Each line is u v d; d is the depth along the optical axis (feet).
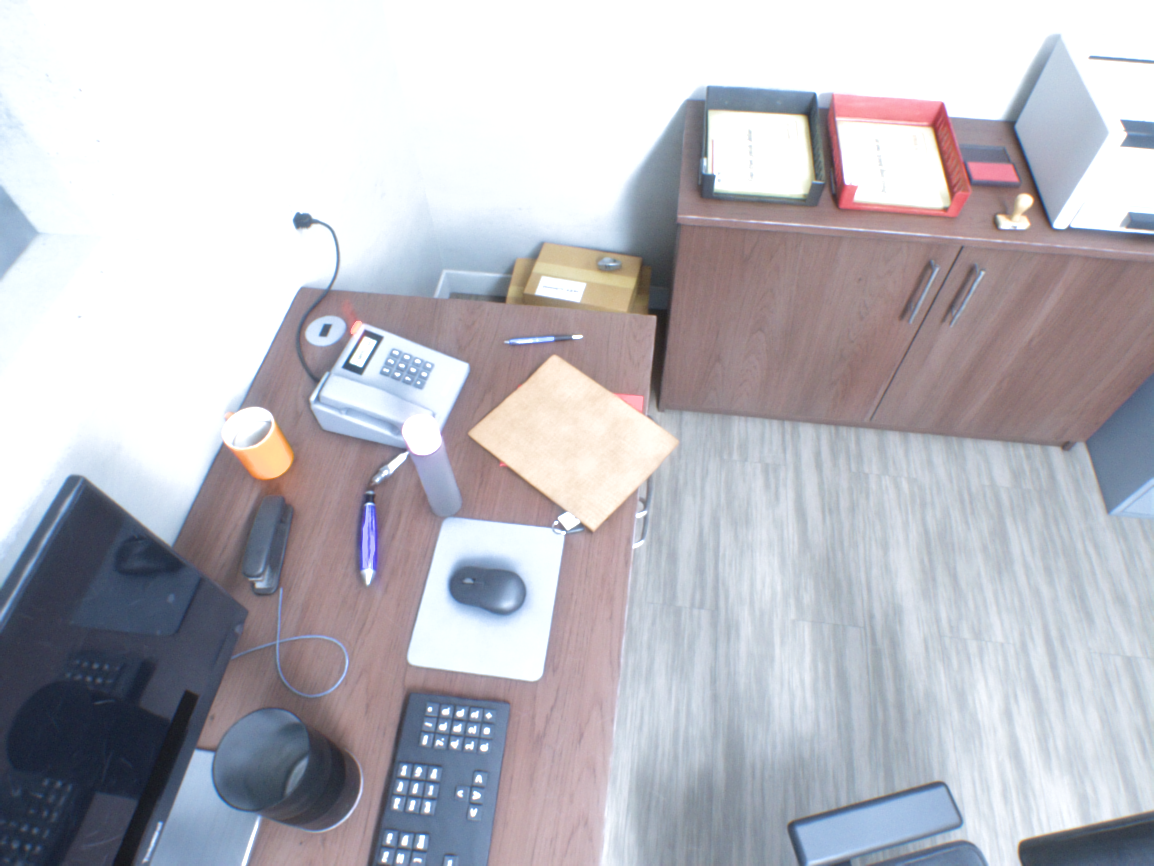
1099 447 6.467
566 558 3.497
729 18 5.252
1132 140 4.197
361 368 3.932
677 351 6.138
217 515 3.665
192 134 3.468
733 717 5.366
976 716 5.327
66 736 2.093
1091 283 4.968
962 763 5.144
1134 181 4.402
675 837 4.920
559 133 6.224
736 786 5.095
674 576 6.018
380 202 5.870
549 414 3.950
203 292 3.688
